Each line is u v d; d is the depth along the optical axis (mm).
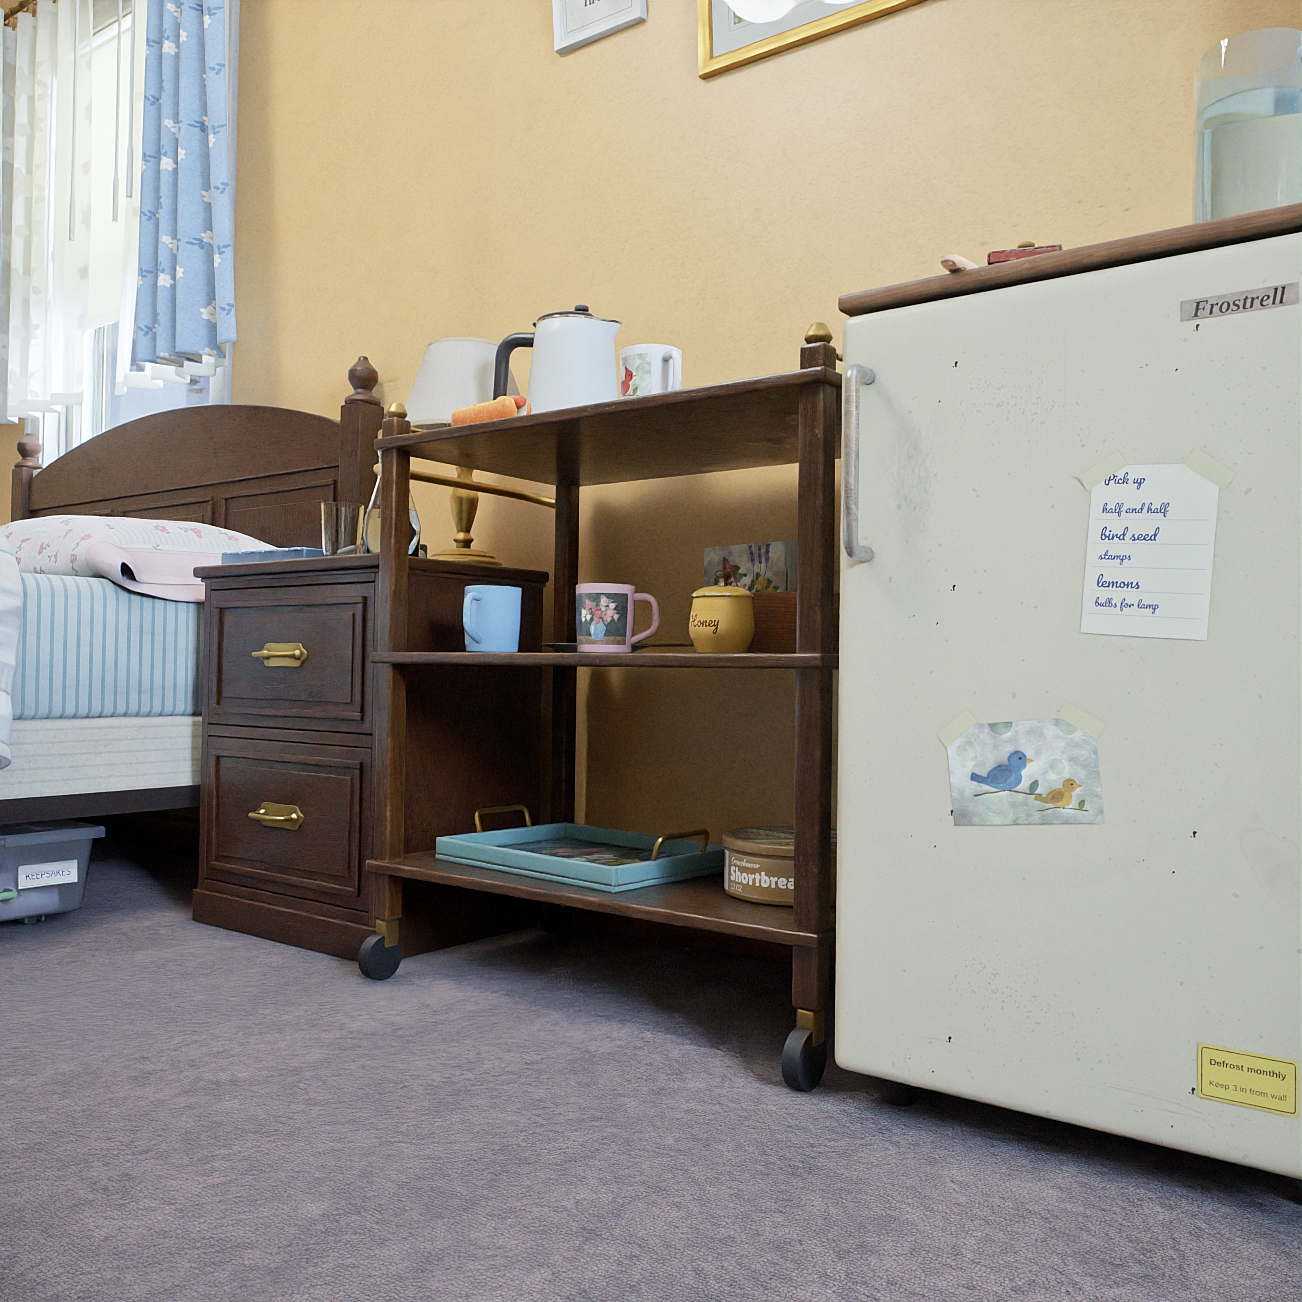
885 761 1170
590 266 2090
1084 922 1050
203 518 2717
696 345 1947
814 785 1267
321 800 1849
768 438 1584
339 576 1841
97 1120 1154
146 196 2601
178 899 2240
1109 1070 1034
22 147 3222
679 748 1948
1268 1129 958
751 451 1679
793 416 1445
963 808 1119
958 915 1121
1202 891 992
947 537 1136
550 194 2152
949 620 1133
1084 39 1574
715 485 1917
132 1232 929
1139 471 1030
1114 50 1550
